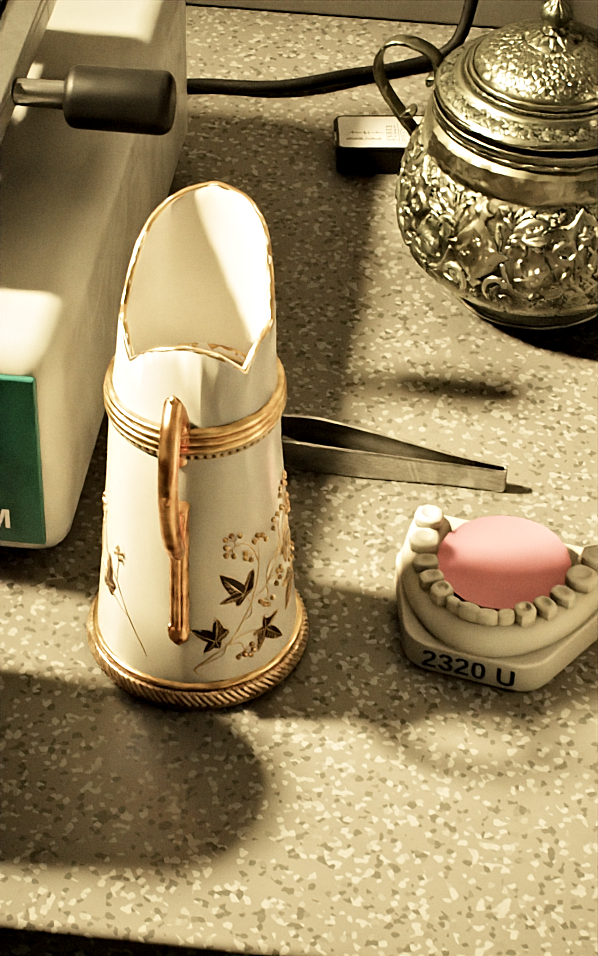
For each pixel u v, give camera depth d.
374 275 1.013
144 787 0.801
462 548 0.863
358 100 1.113
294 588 0.841
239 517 0.791
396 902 0.767
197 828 0.789
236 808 0.795
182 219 0.791
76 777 0.804
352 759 0.812
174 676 0.822
